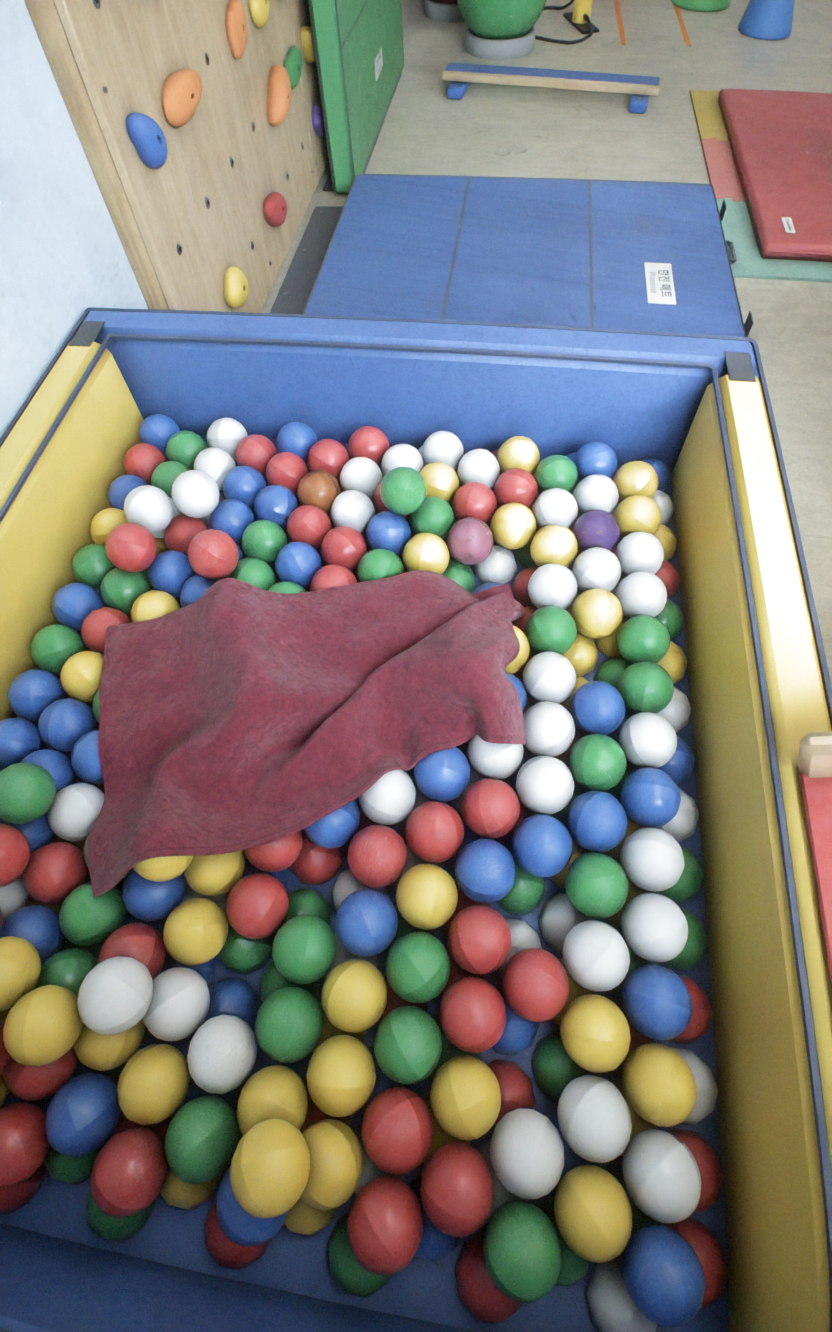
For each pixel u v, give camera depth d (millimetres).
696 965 760
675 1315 537
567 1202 588
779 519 823
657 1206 578
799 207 1955
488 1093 629
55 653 919
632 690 850
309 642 891
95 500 1103
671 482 1149
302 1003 680
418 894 721
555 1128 630
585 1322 606
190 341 1089
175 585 986
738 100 2374
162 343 1101
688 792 866
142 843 699
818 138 2193
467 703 807
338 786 794
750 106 2342
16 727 856
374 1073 661
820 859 598
